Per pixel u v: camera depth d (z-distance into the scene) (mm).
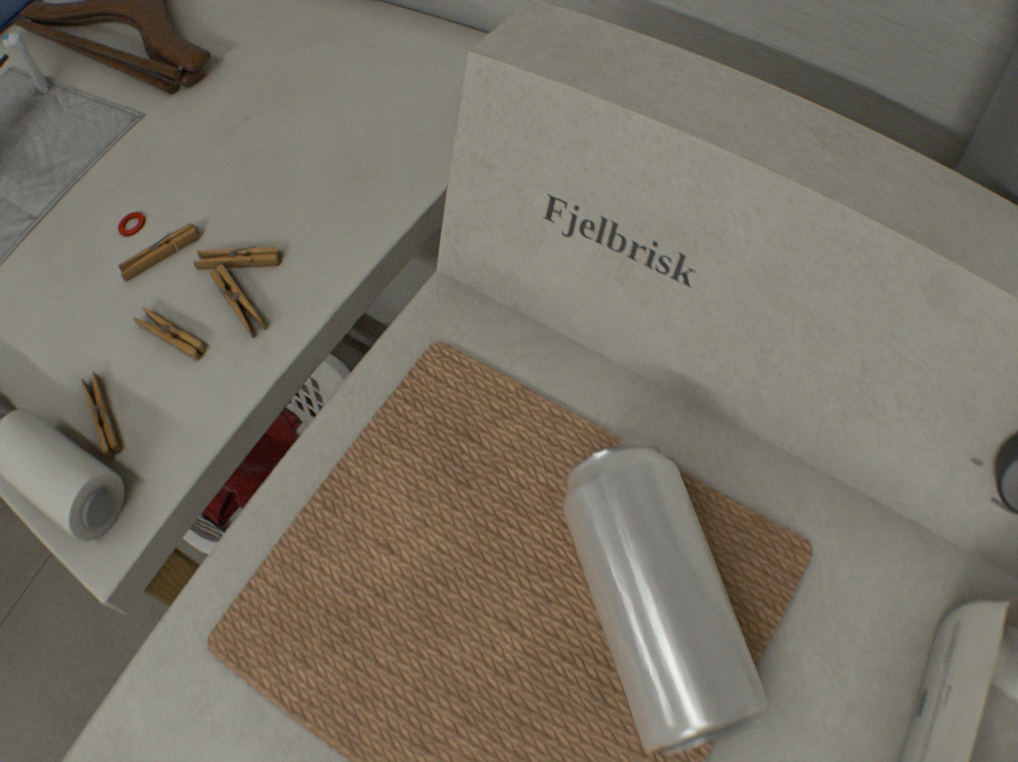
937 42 461
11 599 1324
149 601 1334
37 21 778
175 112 668
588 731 388
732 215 405
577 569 432
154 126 660
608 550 377
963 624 371
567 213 459
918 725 369
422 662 407
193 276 568
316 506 452
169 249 573
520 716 393
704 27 572
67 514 425
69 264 581
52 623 1305
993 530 414
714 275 430
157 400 515
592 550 385
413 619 419
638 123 403
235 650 409
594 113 413
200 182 618
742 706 333
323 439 477
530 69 420
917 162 385
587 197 445
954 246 356
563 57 425
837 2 485
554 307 502
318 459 470
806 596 423
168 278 568
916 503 435
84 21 761
